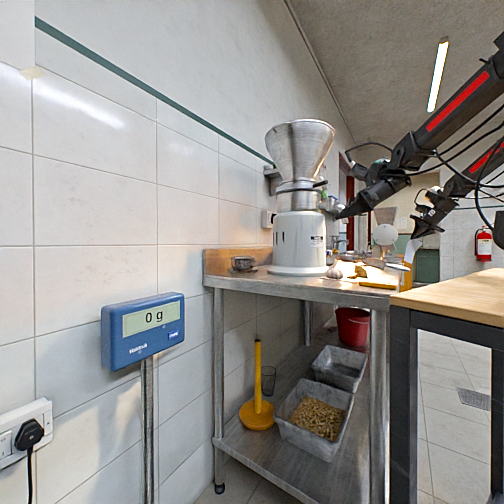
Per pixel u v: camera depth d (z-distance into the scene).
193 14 0.880
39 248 0.510
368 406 1.102
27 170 0.493
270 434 0.942
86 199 0.585
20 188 0.485
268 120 1.366
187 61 0.857
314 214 0.883
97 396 0.607
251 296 1.218
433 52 2.045
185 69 0.849
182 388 0.840
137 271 0.697
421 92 2.589
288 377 1.341
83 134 0.579
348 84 2.455
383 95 2.640
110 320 0.544
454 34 1.869
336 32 1.848
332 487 0.737
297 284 0.699
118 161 0.650
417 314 0.363
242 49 1.146
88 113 0.588
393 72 2.284
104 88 0.619
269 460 0.829
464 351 2.120
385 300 0.571
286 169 0.930
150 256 0.733
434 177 5.360
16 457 0.453
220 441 0.910
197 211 0.899
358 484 0.746
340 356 1.489
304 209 0.891
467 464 1.040
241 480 0.973
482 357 2.008
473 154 3.230
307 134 0.848
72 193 0.560
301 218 0.874
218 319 0.915
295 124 0.843
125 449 0.669
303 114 1.838
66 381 0.551
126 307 0.570
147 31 0.723
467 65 2.196
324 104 2.317
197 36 0.898
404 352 0.377
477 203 0.501
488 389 1.571
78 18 0.570
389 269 1.079
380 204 5.971
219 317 0.915
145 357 0.611
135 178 0.691
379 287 0.629
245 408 1.061
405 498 0.377
